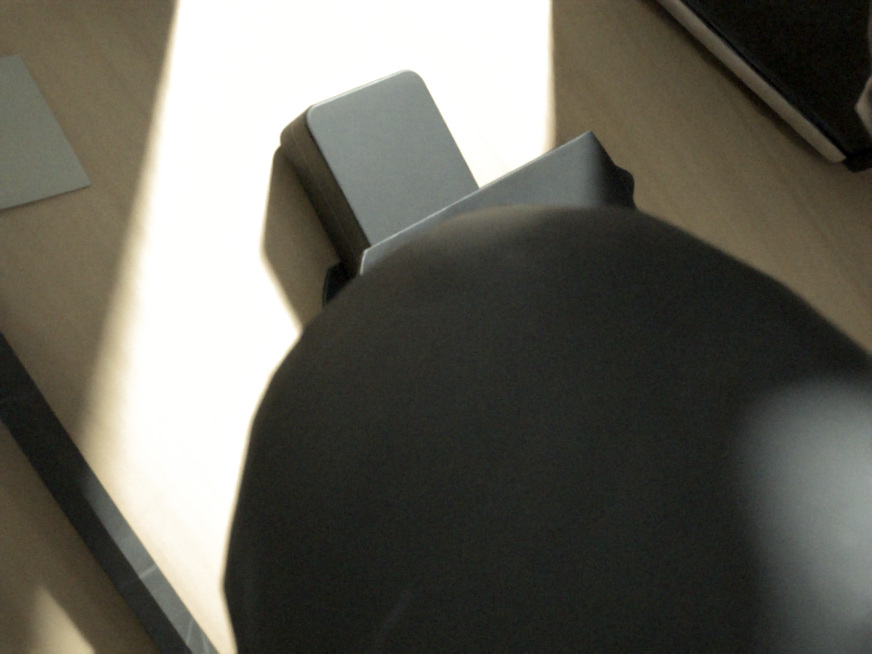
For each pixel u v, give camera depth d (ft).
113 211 0.345
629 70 0.511
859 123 0.534
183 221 0.357
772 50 0.518
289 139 0.374
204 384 0.345
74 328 0.327
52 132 0.340
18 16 0.347
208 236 0.360
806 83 0.526
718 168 0.528
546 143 0.465
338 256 0.387
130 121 0.357
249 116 0.383
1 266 0.321
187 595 0.324
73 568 0.309
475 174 0.436
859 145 0.547
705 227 0.509
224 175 0.370
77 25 0.357
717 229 0.513
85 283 0.333
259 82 0.390
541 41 0.482
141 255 0.345
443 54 0.446
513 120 0.458
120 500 0.321
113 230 0.343
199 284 0.353
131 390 0.331
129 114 0.358
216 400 0.345
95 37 0.359
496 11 0.471
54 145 0.339
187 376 0.342
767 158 0.553
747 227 0.527
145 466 0.327
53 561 0.307
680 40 0.541
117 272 0.339
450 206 0.381
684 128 0.522
